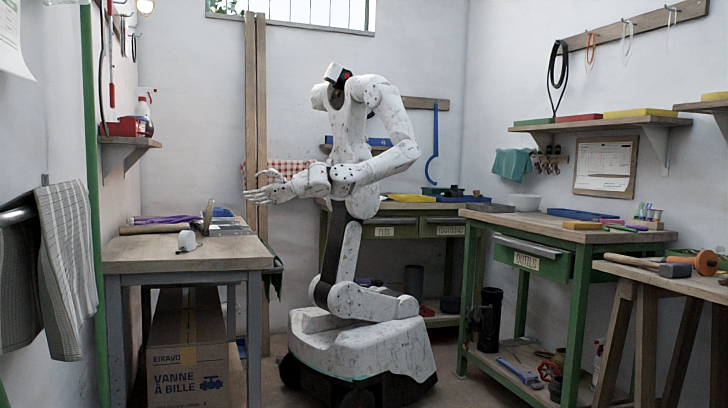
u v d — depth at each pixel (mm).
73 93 1178
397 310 2179
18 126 801
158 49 2614
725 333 1561
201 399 1517
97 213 1093
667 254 1650
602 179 2118
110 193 1703
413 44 3065
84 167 1294
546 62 2461
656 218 1787
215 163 2787
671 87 1813
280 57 2821
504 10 2786
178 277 1343
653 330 1460
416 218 2703
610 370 1588
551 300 2447
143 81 2612
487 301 2317
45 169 948
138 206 2583
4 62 666
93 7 1422
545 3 2460
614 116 1841
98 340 1125
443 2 3090
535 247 1848
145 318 2188
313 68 2889
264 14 2697
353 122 1971
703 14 1674
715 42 1655
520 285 2541
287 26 2808
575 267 1717
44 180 927
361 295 2064
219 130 2770
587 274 1697
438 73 3144
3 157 736
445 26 3116
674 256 1496
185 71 2671
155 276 1324
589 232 1670
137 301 2474
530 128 2272
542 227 1836
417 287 3075
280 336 2976
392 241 3201
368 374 1902
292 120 2892
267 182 2801
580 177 2241
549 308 2461
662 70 1847
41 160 923
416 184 3200
